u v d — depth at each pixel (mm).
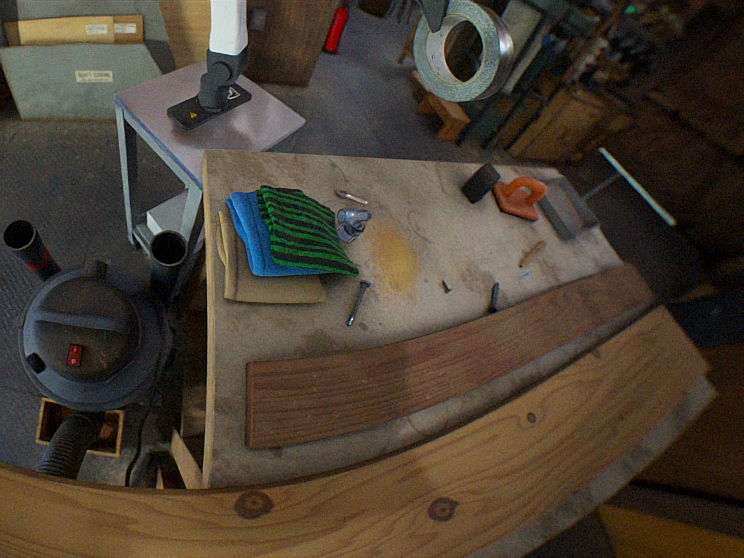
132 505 157
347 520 112
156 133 575
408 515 94
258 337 276
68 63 1502
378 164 423
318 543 104
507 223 300
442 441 132
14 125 1817
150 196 1430
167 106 628
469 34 1309
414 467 126
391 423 177
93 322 463
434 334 217
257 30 1728
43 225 1341
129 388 511
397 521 94
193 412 636
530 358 142
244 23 463
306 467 171
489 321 199
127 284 663
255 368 240
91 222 1347
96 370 456
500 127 1304
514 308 194
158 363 556
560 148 1123
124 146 757
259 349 267
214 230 369
